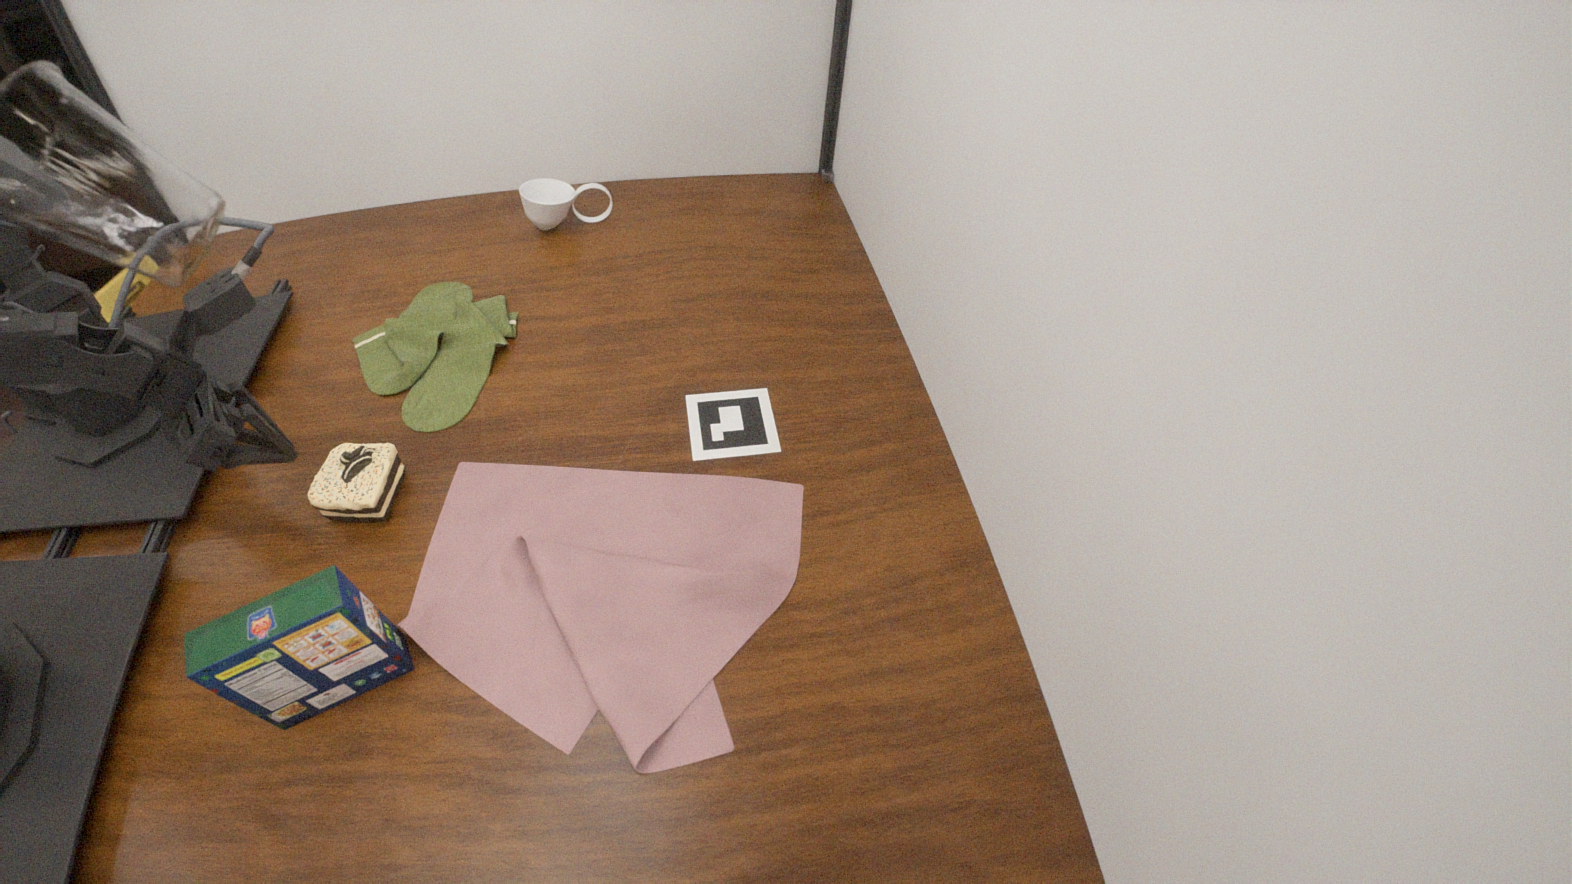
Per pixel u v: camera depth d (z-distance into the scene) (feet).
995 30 1.547
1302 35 0.701
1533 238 0.461
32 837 1.098
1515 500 0.511
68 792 1.192
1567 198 0.417
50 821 1.135
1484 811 0.519
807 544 1.951
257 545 1.825
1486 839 0.510
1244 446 0.946
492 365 2.384
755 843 1.411
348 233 2.983
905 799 1.486
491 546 1.885
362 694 1.565
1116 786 1.320
